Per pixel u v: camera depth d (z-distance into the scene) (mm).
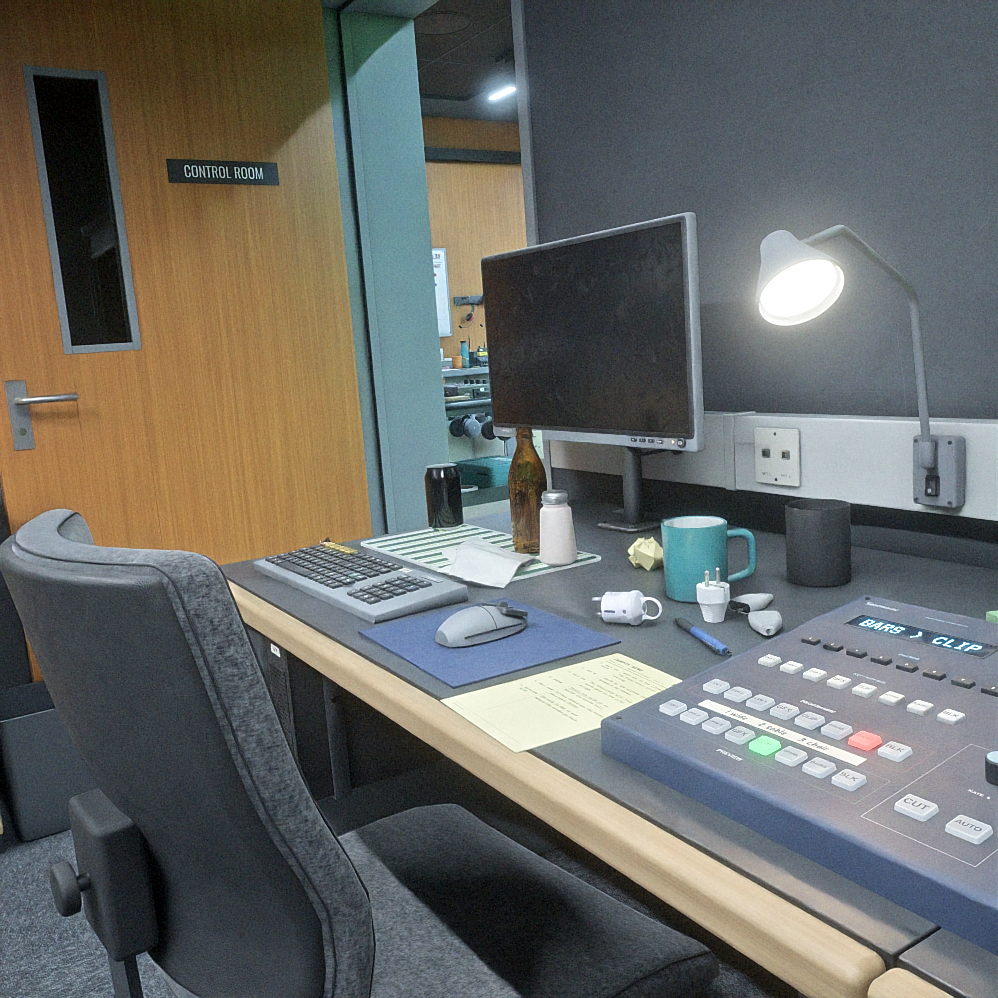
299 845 693
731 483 1529
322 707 1555
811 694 754
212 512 2622
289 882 697
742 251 1527
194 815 693
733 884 579
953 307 1241
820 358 1430
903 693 731
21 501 2365
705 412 1595
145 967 1731
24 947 1819
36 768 2211
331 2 2689
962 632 819
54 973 1733
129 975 798
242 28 2539
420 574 1342
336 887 711
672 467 1643
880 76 1280
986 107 1167
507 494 3512
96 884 779
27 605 725
